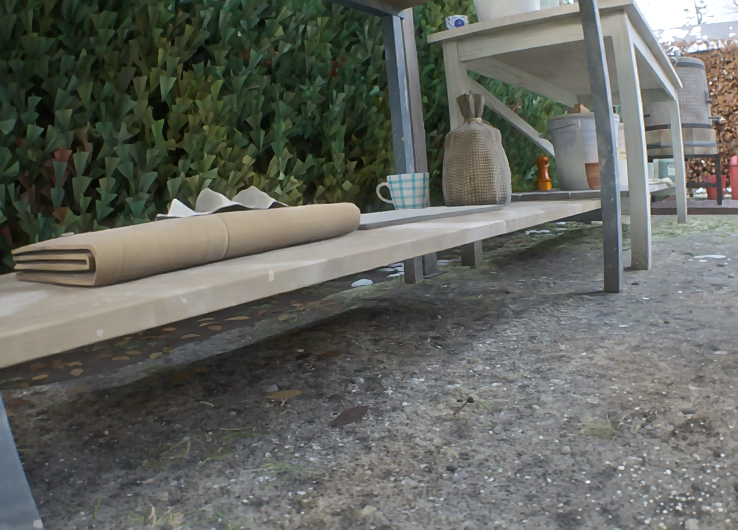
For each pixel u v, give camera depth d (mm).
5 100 817
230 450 541
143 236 395
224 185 1242
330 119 1520
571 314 974
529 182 2833
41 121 1055
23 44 828
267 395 708
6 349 226
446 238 567
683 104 3067
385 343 918
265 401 685
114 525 384
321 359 857
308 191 1711
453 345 867
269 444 554
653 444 445
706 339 709
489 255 1914
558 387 632
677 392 549
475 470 462
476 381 692
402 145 1422
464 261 1707
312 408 652
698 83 3029
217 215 475
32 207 916
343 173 1594
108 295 330
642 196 1302
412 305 1203
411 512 405
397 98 1406
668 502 347
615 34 1257
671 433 457
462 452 501
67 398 709
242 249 493
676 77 2118
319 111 1529
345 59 1622
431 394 665
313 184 1868
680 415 490
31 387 758
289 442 557
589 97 2708
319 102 1528
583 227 2675
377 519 399
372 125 1698
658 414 505
